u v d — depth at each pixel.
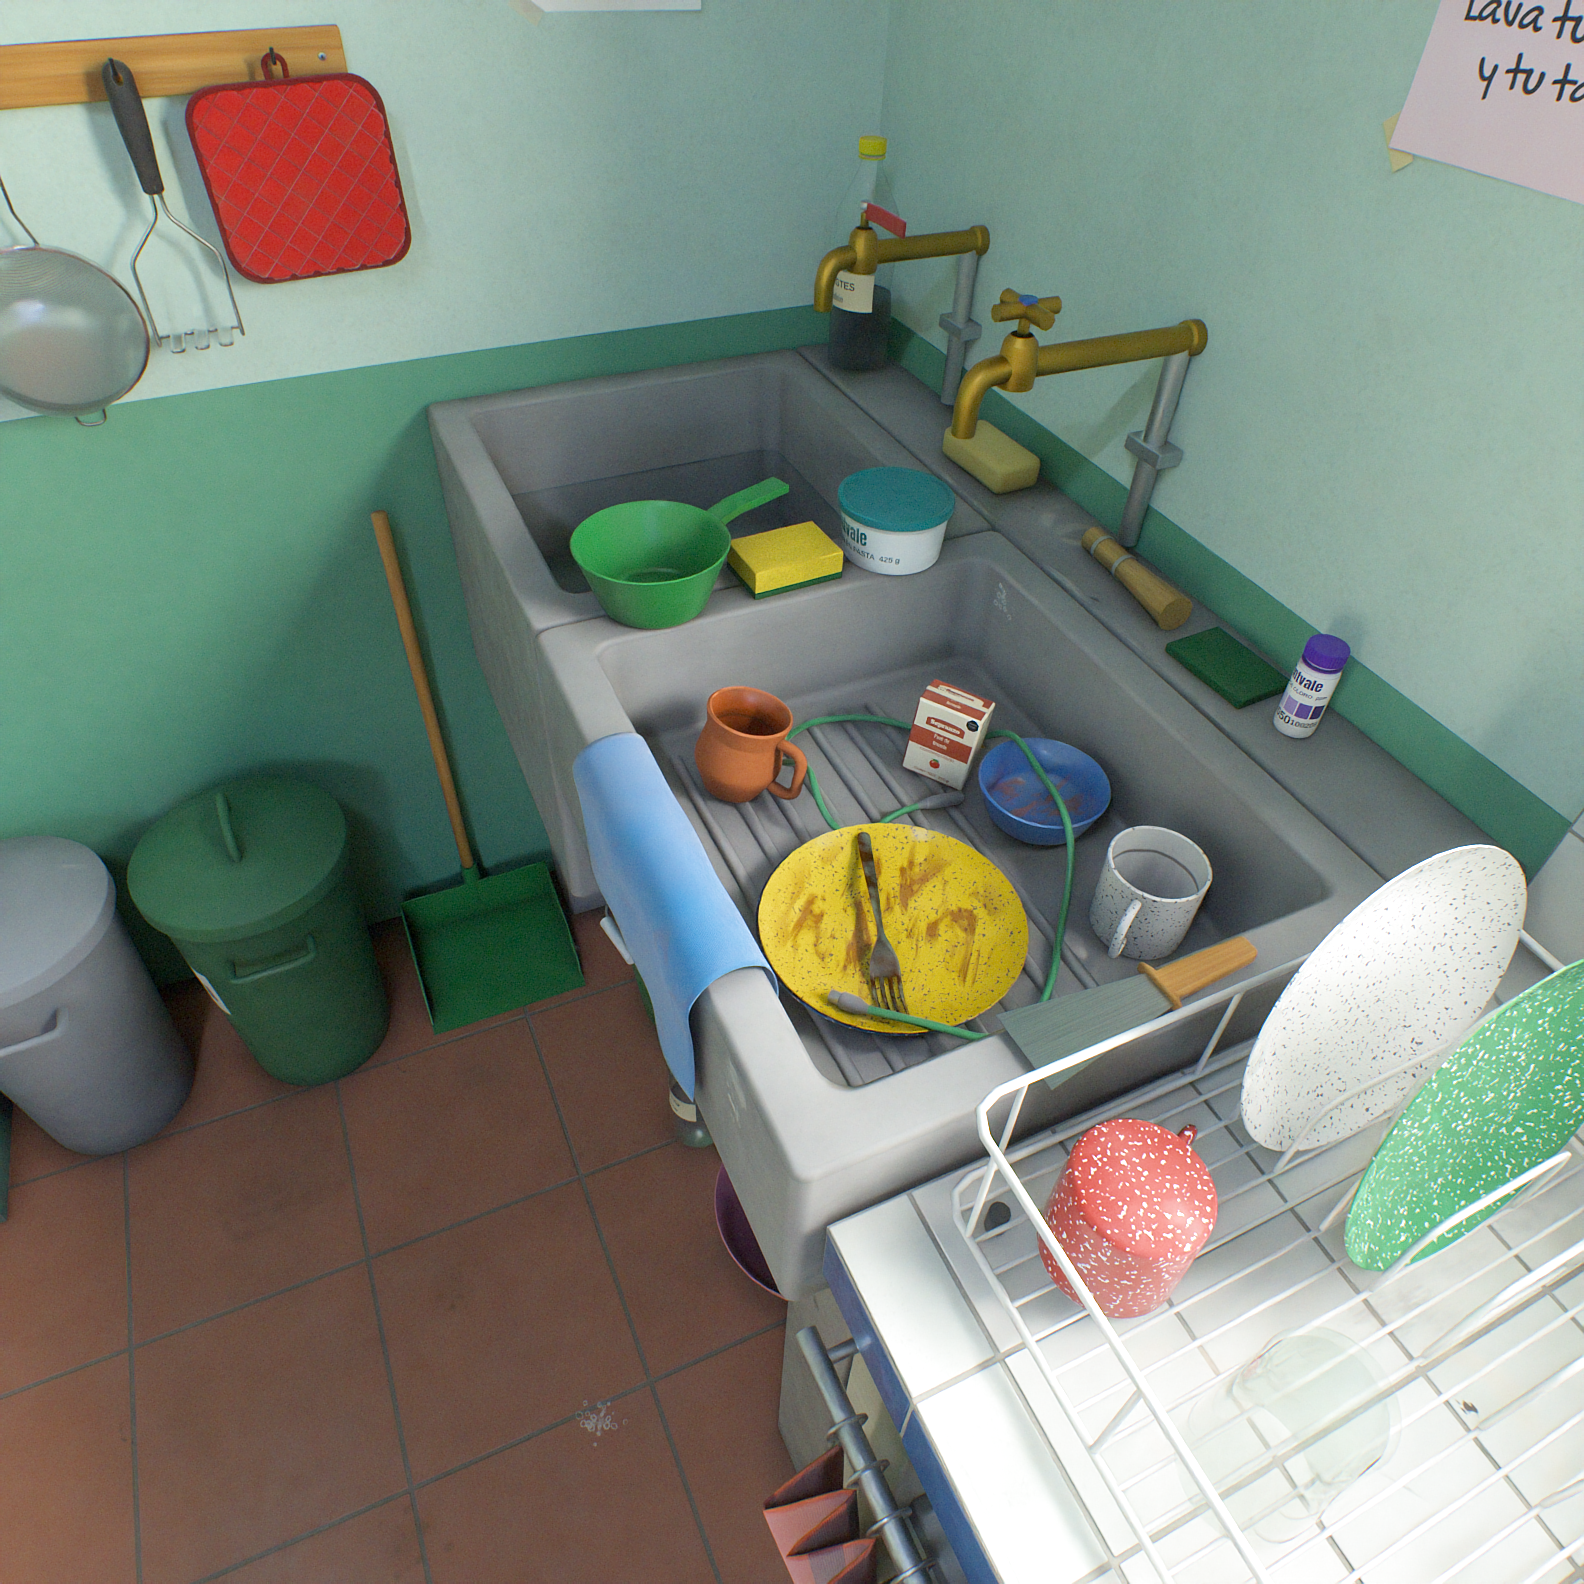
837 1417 0.648
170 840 1.385
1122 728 0.969
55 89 0.983
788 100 1.282
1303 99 0.808
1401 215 0.764
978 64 1.142
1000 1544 0.535
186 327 1.170
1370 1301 0.627
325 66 1.060
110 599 1.322
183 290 1.147
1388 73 0.743
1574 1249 0.549
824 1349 0.677
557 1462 1.280
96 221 1.075
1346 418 0.853
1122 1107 0.690
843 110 1.316
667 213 1.309
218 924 1.319
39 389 1.072
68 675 1.360
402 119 1.131
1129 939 0.877
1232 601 1.018
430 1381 1.340
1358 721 0.920
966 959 0.869
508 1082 1.650
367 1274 1.433
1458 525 0.790
